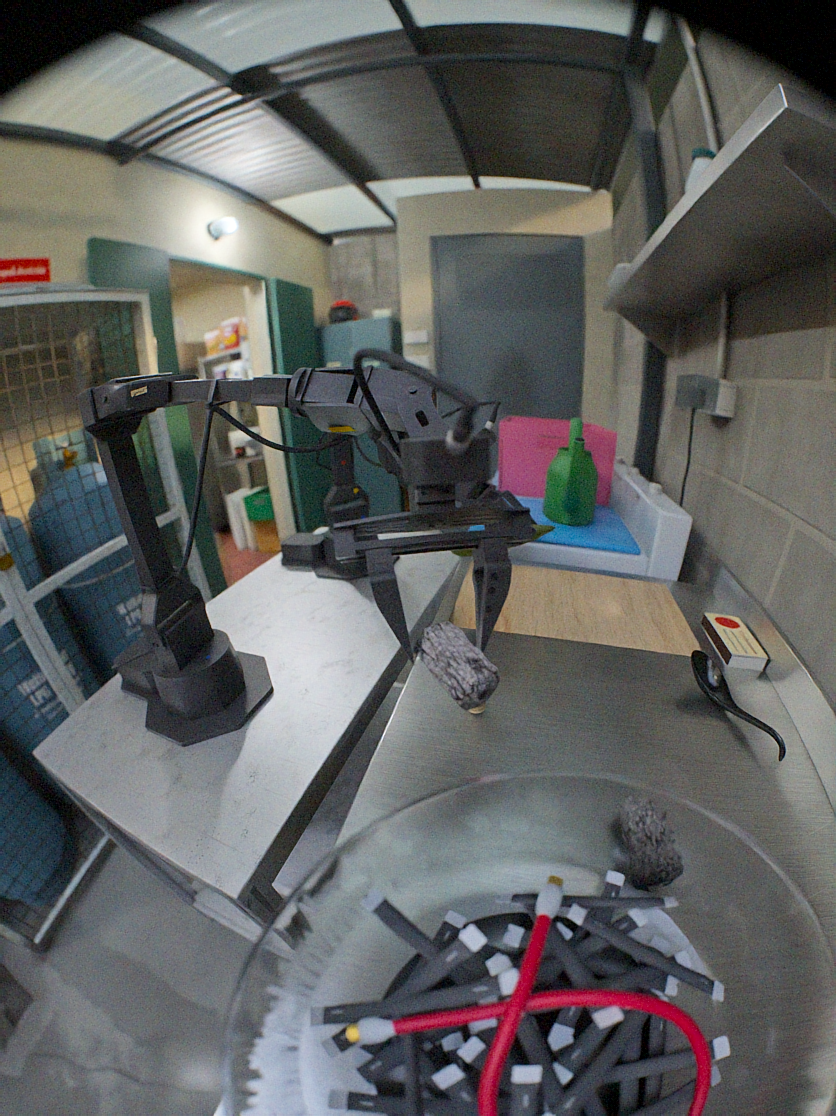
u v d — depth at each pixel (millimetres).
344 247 2112
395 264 2165
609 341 1406
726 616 512
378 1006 154
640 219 690
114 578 993
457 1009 145
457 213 1151
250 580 901
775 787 294
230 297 2493
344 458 794
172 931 850
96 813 557
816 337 242
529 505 923
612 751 358
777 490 420
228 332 2369
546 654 489
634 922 183
